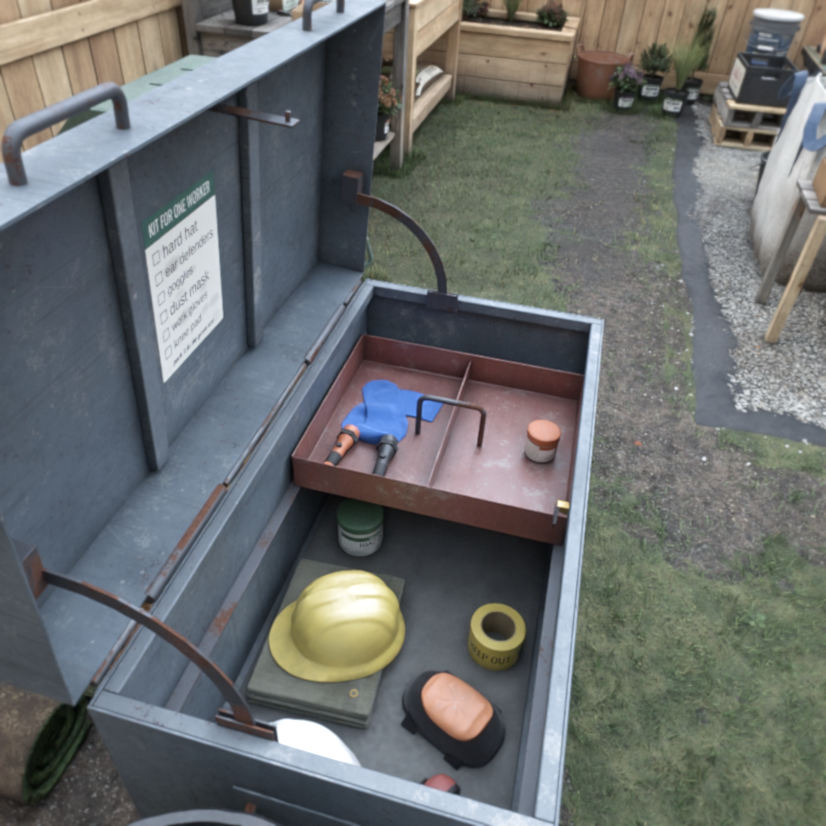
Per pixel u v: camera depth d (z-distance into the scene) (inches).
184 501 46.37
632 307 113.76
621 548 74.42
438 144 170.13
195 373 51.10
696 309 113.93
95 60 90.97
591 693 61.53
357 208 67.86
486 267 122.19
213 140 44.97
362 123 62.71
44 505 37.28
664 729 59.28
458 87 201.73
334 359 66.22
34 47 79.98
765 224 123.38
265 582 59.52
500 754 53.34
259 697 54.85
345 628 53.84
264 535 56.06
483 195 146.96
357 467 62.31
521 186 151.69
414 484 56.56
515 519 55.99
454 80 193.86
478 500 55.77
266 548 55.06
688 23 201.05
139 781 40.77
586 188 152.54
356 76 60.37
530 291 116.34
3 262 30.01
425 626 61.72
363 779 33.93
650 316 111.88
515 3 203.70
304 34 45.46
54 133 86.55
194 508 46.02
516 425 67.75
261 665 56.14
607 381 97.68
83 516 41.29
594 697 61.26
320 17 49.54
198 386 52.16
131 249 37.70
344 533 65.82
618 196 149.87
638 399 94.81
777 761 57.62
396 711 55.61
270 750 34.80
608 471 83.58
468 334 72.90
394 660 59.04
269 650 57.19
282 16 110.16
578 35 209.95
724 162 169.42
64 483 38.55
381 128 142.52
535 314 68.40
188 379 50.23
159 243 41.76
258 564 53.84
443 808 33.07
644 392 96.11
